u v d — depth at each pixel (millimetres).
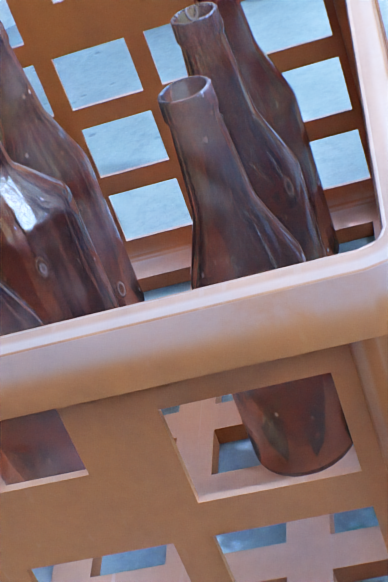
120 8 781
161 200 989
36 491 380
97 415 358
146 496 377
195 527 384
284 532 634
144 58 800
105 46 1334
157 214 971
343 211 852
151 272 876
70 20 789
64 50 802
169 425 723
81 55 1338
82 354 334
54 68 811
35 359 337
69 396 344
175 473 370
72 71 1306
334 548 596
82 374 339
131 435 362
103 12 783
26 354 336
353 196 851
